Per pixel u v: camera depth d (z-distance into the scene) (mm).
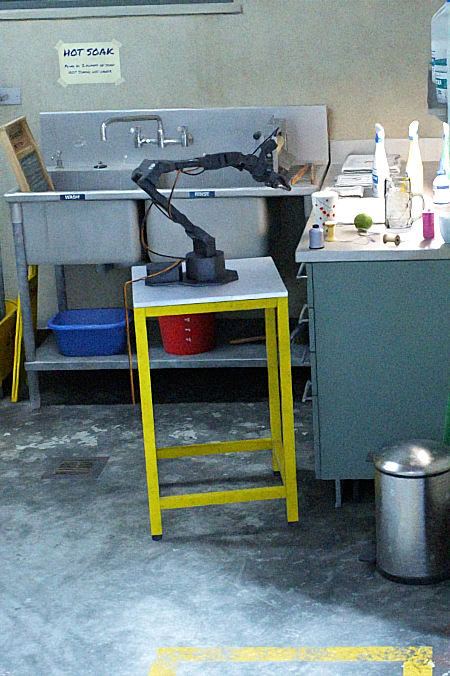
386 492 4145
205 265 4510
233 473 5069
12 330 6047
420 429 4658
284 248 6195
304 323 5927
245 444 4977
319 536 4535
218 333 6040
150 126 6048
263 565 4348
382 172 5236
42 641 3939
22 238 5609
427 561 4167
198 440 5398
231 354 5747
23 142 5810
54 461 5238
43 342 6002
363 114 6015
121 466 5170
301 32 5935
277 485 4949
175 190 5498
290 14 5918
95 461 5229
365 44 5934
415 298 4537
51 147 6097
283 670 3743
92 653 3865
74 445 5393
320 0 5895
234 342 5874
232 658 3813
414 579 4177
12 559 4450
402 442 4239
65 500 4886
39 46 6012
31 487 5009
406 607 4056
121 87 6041
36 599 4183
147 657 3834
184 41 5973
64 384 6102
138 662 3810
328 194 4683
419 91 5975
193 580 4267
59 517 4749
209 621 4016
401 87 5975
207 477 5041
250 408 5725
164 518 4712
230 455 5238
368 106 6005
